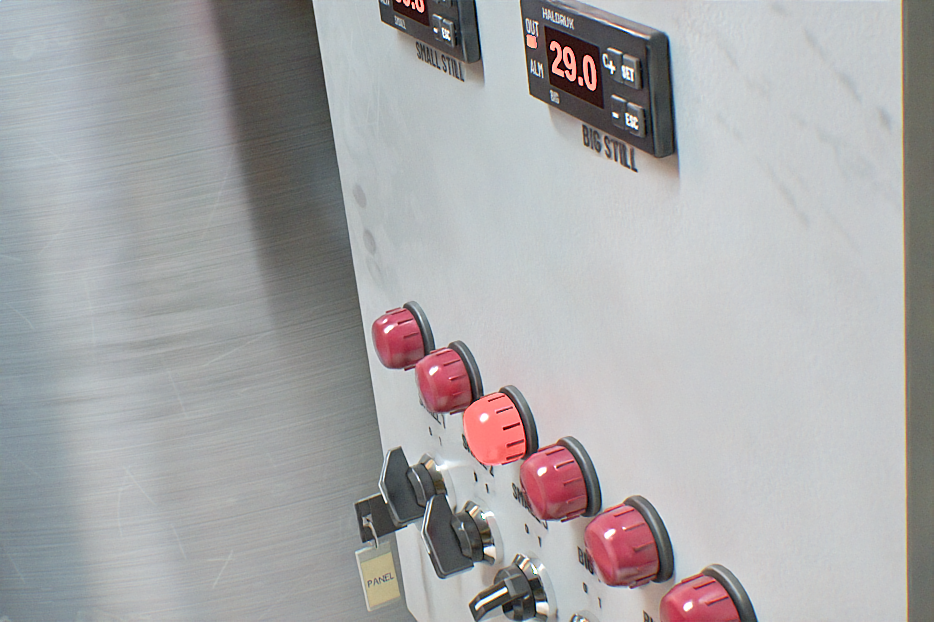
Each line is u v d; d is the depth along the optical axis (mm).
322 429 1009
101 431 987
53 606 1041
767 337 431
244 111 923
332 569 1047
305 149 942
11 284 949
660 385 499
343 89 713
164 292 955
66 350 966
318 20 720
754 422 450
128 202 931
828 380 409
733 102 415
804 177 394
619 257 501
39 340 963
